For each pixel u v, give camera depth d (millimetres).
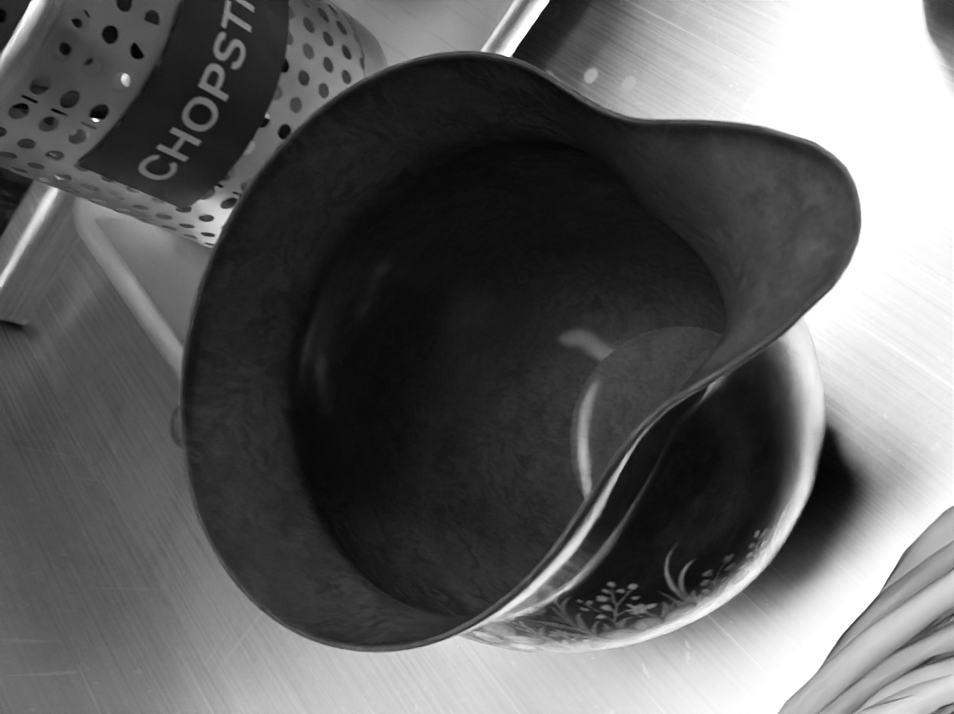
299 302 184
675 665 226
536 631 151
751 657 217
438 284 221
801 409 158
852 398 217
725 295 133
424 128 167
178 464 347
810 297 102
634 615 151
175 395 358
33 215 408
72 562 317
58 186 277
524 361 247
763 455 147
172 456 350
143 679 291
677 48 266
